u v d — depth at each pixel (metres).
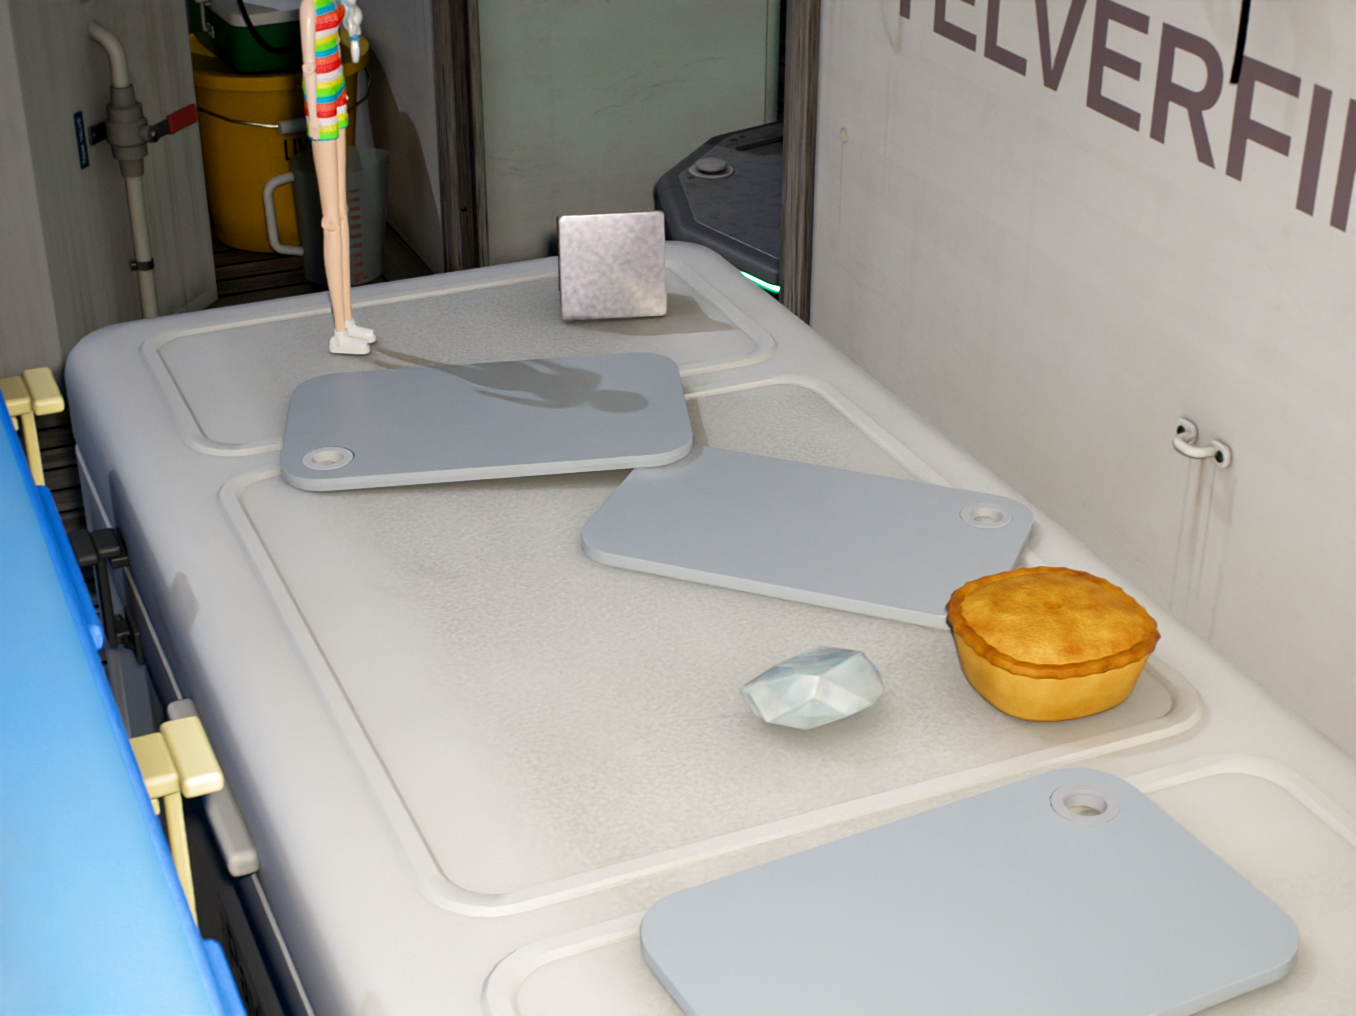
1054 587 1.030
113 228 2.344
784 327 1.430
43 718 0.720
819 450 1.262
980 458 1.447
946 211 1.427
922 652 1.059
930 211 1.447
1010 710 1.000
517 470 1.217
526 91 2.543
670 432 1.245
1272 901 0.867
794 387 1.342
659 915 0.858
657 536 1.150
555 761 0.974
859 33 1.493
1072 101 1.263
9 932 0.620
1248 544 1.184
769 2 2.623
